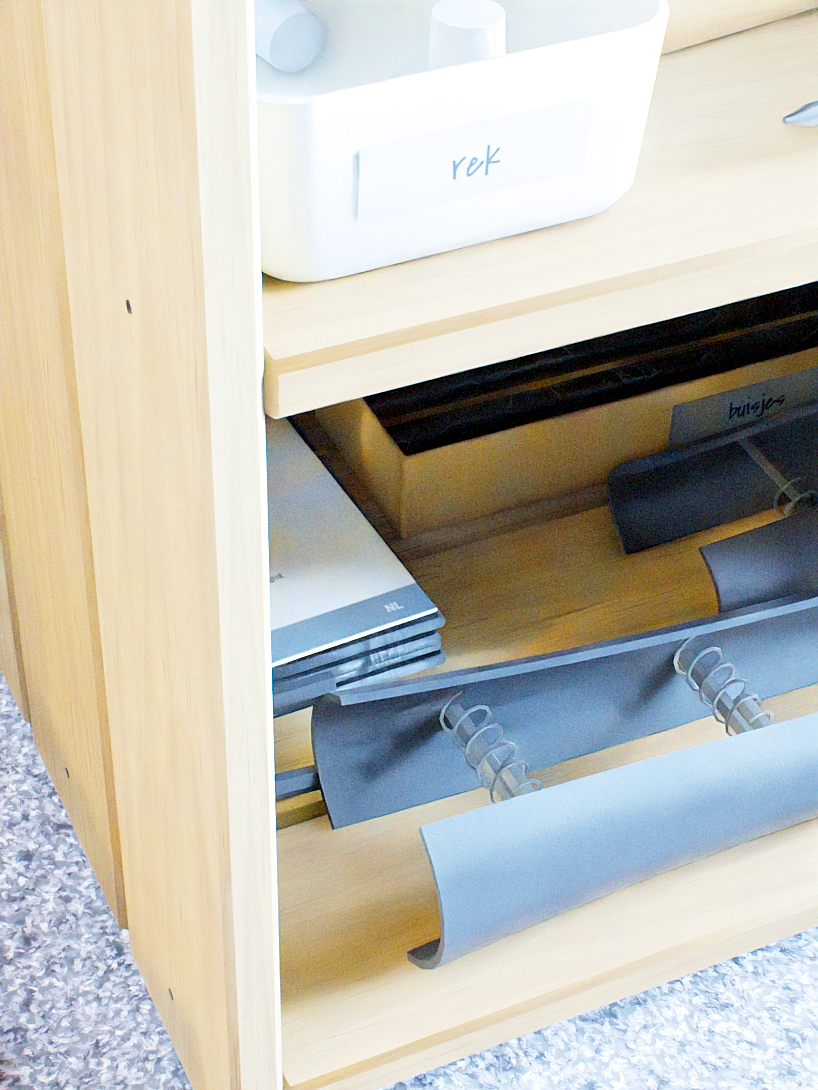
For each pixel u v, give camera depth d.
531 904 0.573
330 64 0.498
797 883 0.616
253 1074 0.546
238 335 0.402
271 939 0.516
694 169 0.469
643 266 0.440
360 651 0.661
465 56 0.426
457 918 0.560
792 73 0.503
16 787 0.684
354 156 0.410
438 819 0.631
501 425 0.760
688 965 0.602
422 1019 0.577
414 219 0.427
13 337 0.555
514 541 0.728
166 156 0.385
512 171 0.430
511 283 0.434
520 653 0.686
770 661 0.673
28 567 0.622
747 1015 0.622
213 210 0.383
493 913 0.567
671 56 0.509
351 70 0.496
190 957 0.552
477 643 0.690
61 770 0.661
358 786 0.630
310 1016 0.577
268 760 0.477
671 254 0.443
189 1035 0.581
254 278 0.396
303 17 0.481
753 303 0.813
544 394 0.766
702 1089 0.603
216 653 0.451
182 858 0.530
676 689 0.662
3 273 0.545
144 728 0.531
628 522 0.725
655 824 0.586
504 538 0.729
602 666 0.650
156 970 0.601
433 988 0.585
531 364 0.782
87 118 0.429
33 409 0.555
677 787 0.589
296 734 0.657
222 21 0.361
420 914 0.604
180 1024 0.589
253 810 0.485
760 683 0.670
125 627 0.521
